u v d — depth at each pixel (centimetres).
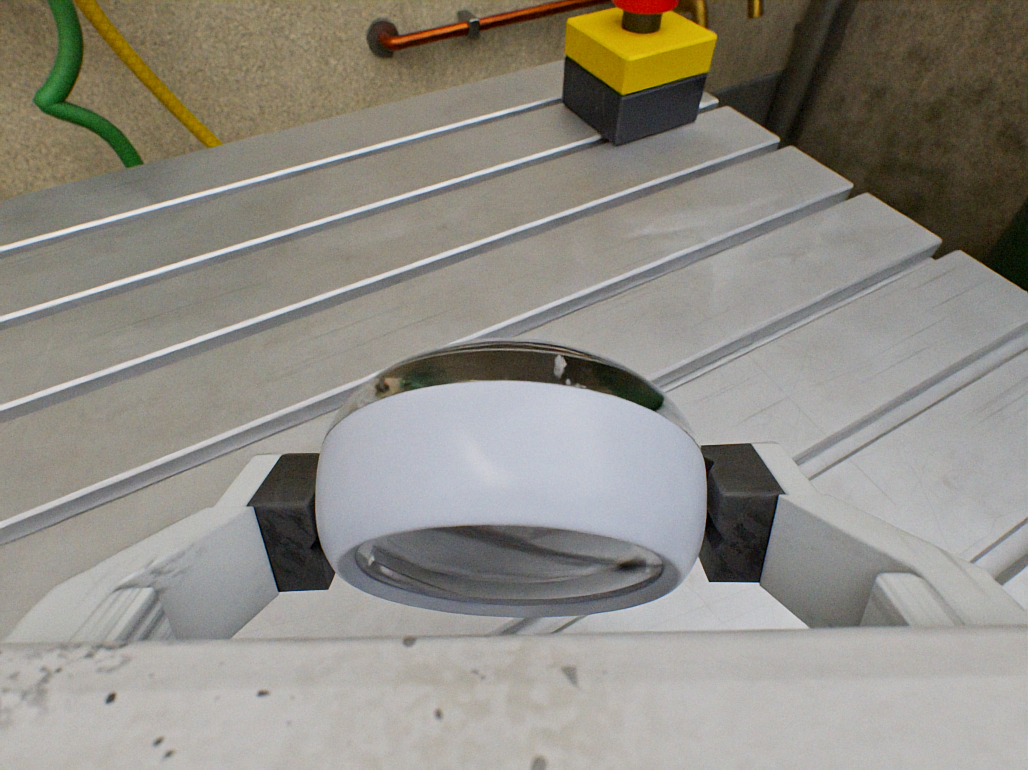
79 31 46.6
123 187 33.5
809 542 7.9
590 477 6.4
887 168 116.1
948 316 26.8
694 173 35.0
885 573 6.6
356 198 32.7
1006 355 26.9
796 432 22.8
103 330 26.3
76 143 66.0
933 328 26.3
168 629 6.9
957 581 6.5
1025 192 97.3
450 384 6.8
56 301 27.6
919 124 107.6
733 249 29.9
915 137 109.1
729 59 108.2
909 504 20.8
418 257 29.5
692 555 7.6
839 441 23.9
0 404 23.7
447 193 33.0
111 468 21.8
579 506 6.3
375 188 33.4
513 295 27.7
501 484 6.2
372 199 32.7
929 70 102.6
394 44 72.8
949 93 101.3
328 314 26.9
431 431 6.5
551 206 32.2
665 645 5.0
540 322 27.8
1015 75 92.2
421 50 78.3
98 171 69.1
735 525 8.5
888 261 29.2
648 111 35.3
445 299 27.5
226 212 31.9
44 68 60.0
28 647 5.2
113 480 21.6
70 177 68.1
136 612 6.4
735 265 29.1
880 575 6.6
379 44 74.5
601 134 37.1
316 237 30.5
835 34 103.9
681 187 33.4
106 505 20.8
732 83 113.1
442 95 40.5
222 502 8.4
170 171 34.5
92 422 23.1
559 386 6.7
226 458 22.1
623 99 33.7
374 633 18.1
